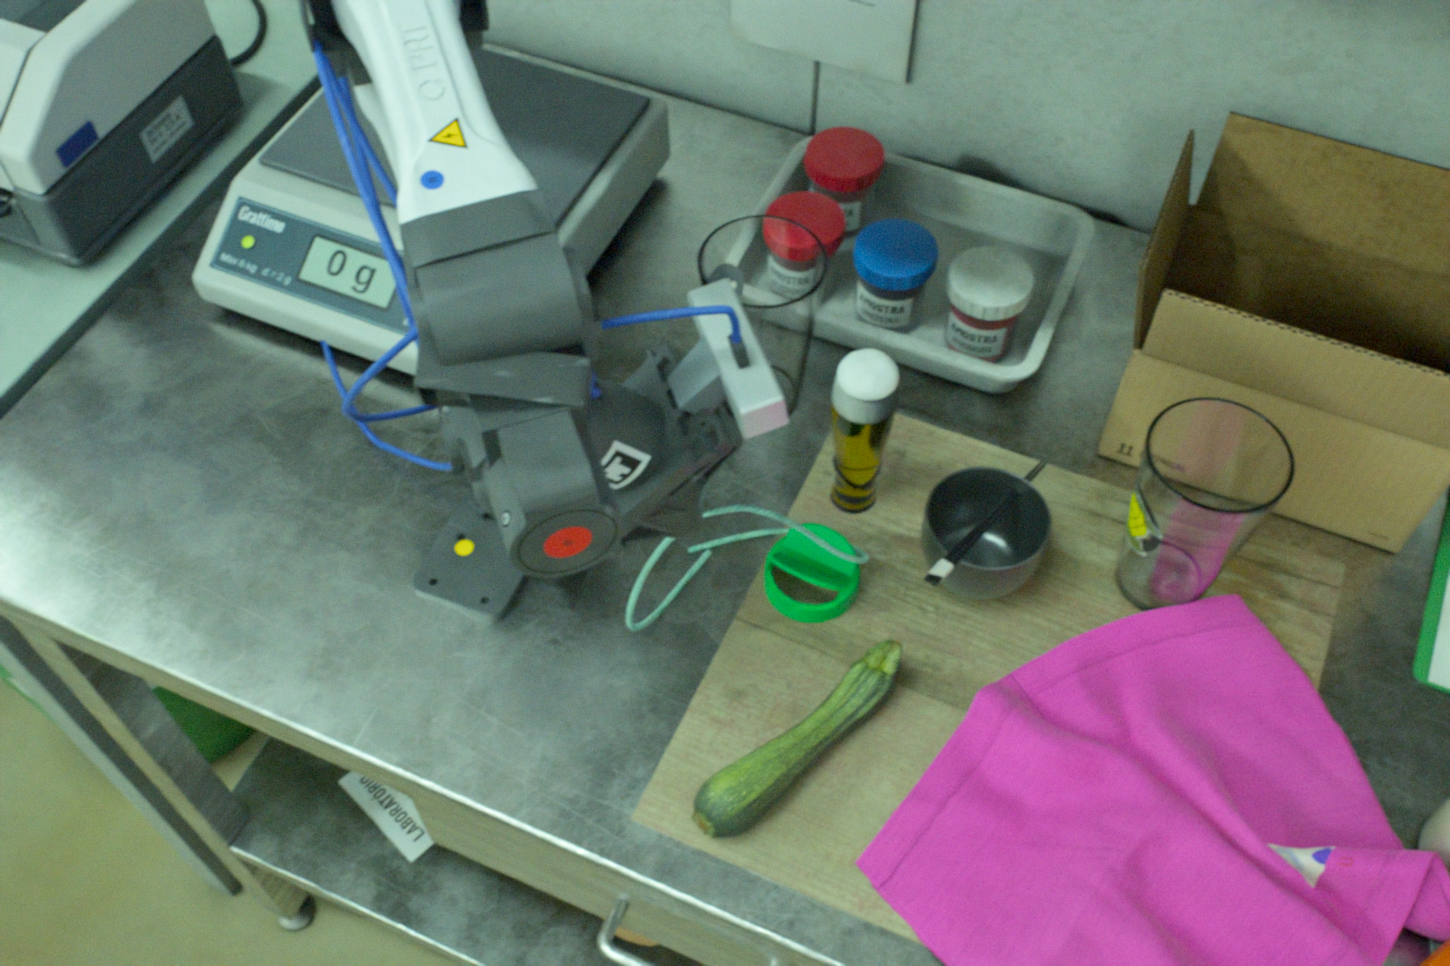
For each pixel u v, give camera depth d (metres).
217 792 1.401
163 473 1.011
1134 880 0.806
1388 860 0.789
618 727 0.891
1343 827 0.847
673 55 1.237
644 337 1.088
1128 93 1.073
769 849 0.841
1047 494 0.996
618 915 0.917
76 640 0.949
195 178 1.197
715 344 0.720
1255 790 0.859
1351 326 1.027
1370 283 0.990
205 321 1.099
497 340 0.621
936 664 0.916
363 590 0.952
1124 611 0.939
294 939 1.704
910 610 0.940
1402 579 0.956
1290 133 0.943
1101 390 1.056
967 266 1.026
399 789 0.898
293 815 1.484
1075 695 0.887
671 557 0.967
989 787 0.859
